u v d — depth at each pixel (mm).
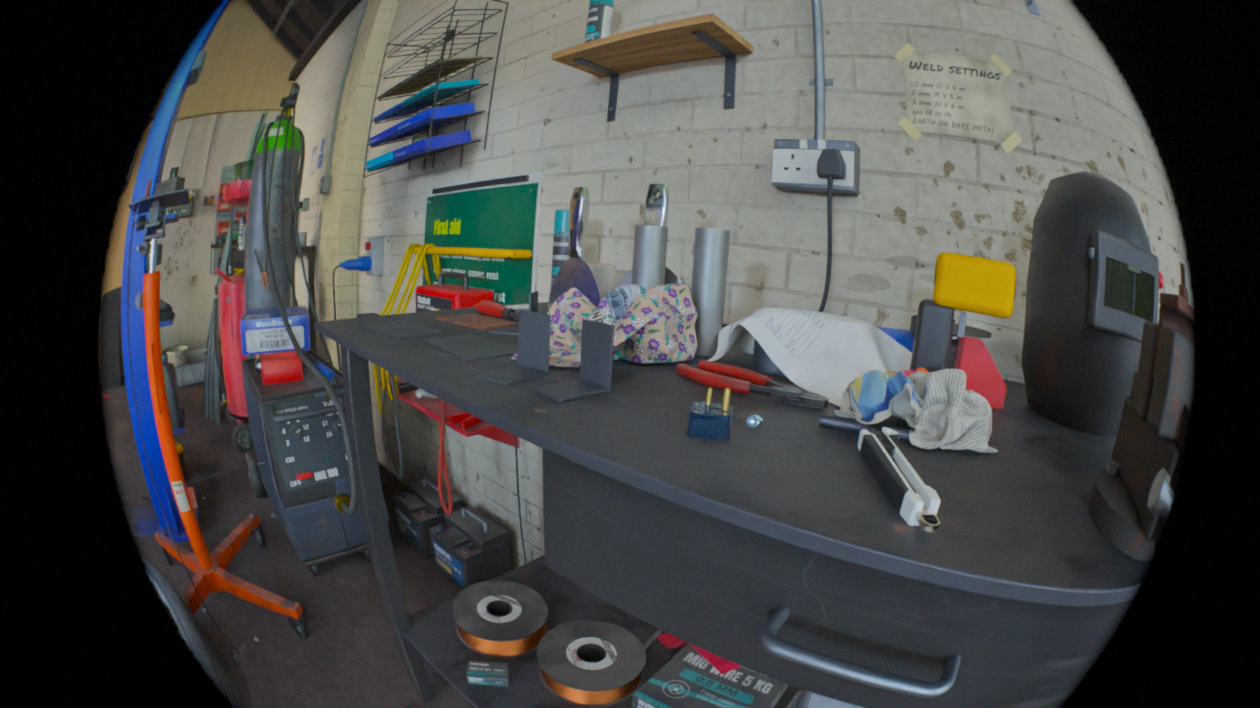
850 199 779
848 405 412
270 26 2628
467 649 800
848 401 415
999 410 454
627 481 299
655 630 934
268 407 1043
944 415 335
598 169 1100
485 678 709
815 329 534
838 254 806
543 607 905
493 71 1309
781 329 542
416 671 831
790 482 288
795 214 844
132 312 837
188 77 776
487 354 550
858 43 710
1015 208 600
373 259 1798
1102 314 314
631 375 520
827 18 732
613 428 364
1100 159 461
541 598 934
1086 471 270
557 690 717
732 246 927
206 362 2111
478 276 1399
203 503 1295
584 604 1005
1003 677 172
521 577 1076
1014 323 628
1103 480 207
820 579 251
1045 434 369
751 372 513
